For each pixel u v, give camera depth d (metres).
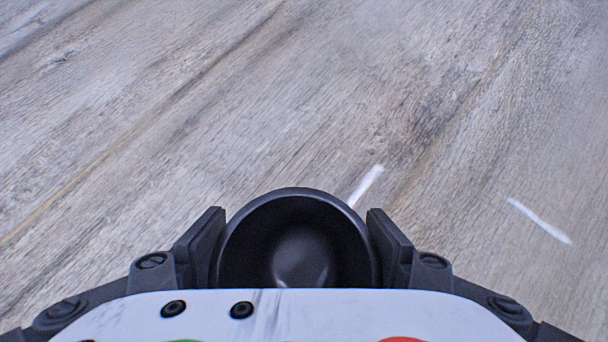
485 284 0.151
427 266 0.080
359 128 0.185
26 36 0.213
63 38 0.212
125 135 0.183
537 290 0.150
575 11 0.221
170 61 0.204
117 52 0.207
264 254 0.145
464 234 0.160
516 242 0.159
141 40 0.211
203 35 0.213
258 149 0.179
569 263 0.155
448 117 0.187
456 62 0.204
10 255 0.156
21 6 0.224
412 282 0.072
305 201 0.118
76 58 0.205
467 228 0.161
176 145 0.180
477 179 0.172
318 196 0.111
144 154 0.178
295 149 0.179
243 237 0.118
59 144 0.181
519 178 0.172
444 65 0.203
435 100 0.192
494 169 0.174
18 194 0.169
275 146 0.180
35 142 0.181
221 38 0.212
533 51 0.207
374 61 0.204
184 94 0.194
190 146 0.180
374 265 0.101
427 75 0.200
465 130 0.184
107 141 0.181
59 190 0.170
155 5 0.224
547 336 0.064
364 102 0.192
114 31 0.214
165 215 0.164
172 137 0.182
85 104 0.191
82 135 0.183
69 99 0.193
